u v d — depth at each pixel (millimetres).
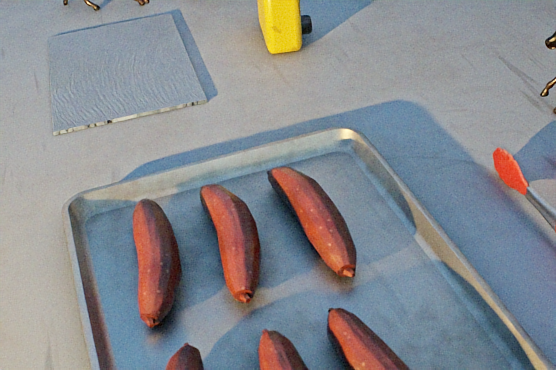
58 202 623
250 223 541
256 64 801
